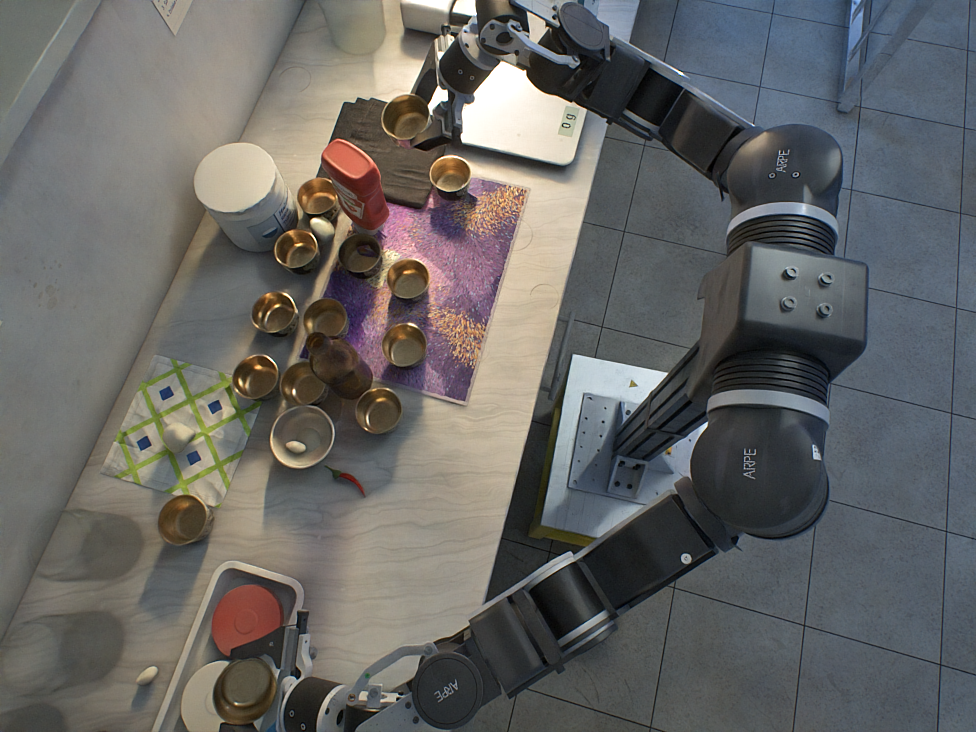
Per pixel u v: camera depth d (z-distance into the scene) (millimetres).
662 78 744
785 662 1568
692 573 1639
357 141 1056
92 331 844
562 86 747
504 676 566
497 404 910
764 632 1591
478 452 888
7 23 478
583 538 1530
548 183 1027
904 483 1700
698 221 1970
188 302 972
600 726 1532
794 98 2111
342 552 849
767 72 2148
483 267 979
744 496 521
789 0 2247
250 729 668
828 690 1546
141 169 857
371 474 881
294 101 1091
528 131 1038
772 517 508
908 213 1963
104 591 840
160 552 854
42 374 778
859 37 2123
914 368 1802
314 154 1055
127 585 841
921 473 1708
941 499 1685
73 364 825
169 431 870
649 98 757
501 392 915
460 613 821
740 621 1600
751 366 556
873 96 2106
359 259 984
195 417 912
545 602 600
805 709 1534
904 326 1844
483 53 719
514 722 1539
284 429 889
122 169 823
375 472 882
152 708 793
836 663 1564
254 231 935
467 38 711
